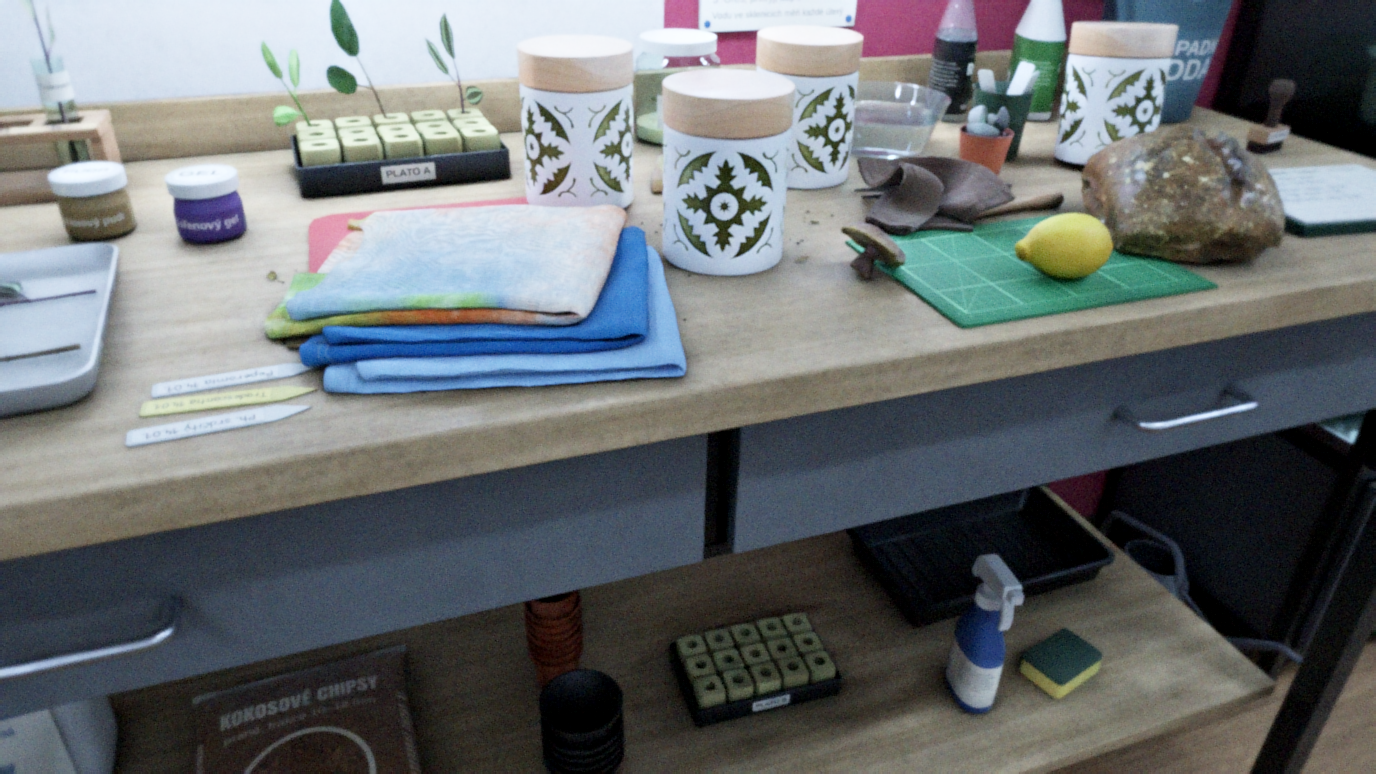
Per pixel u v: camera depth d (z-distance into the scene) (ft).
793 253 2.659
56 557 1.770
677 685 4.204
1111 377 2.552
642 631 4.486
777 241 2.547
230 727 3.684
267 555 1.922
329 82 3.329
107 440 1.781
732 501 2.324
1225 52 4.800
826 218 2.912
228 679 4.178
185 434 1.796
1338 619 3.837
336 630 2.067
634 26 3.723
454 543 2.067
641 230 2.523
